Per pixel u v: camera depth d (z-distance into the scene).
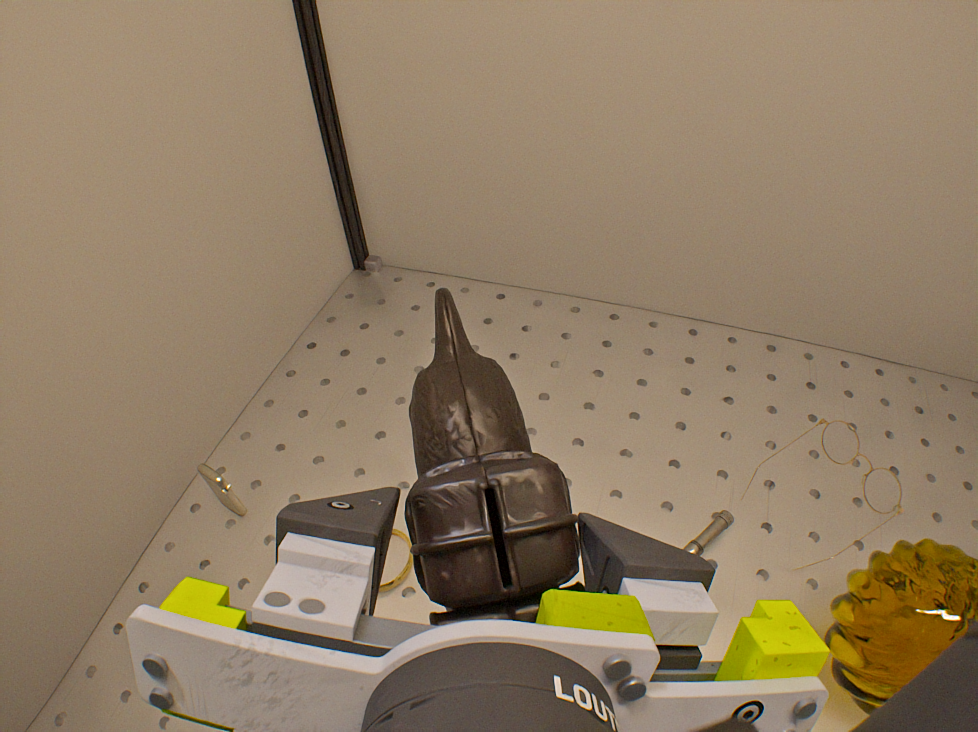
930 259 0.524
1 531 0.362
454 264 0.794
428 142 0.668
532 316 0.739
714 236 0.623
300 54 0.604
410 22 0.563
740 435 0.583
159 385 0.522
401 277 0.817
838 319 0.630
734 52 0.472
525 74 0.567
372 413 0.644
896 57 0.407
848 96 0.452
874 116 0.453
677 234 0.640
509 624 0.106
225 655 0.105
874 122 0.457
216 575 0.510
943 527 0.470
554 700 0.090
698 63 0.494
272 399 0.669
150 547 0.532
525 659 0.099
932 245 0.512
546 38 0.531
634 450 0.583
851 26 0.407
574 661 0.104
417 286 0.800
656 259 0.674
